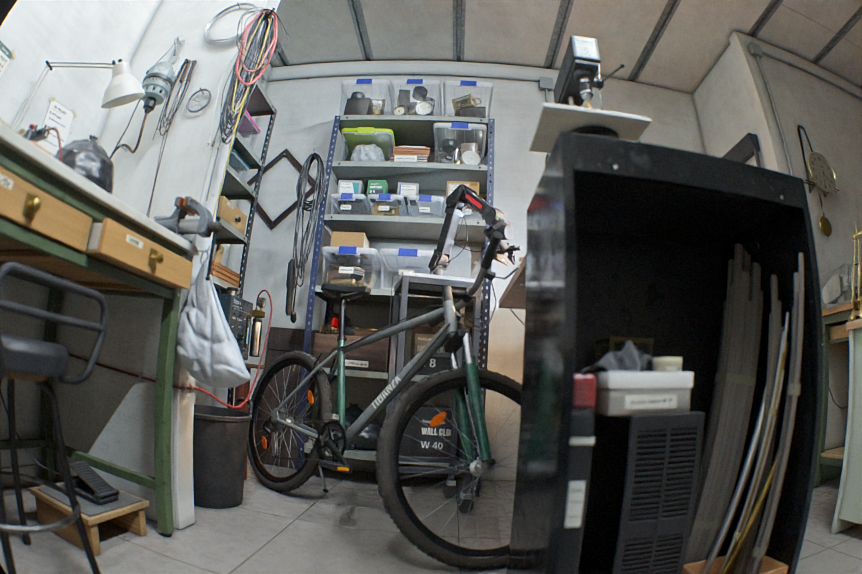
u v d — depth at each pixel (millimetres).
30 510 811
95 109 1328
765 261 977
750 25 2018
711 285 1209
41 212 612
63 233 688
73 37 1060
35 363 556
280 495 1784
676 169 818
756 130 2138
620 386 816
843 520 943
